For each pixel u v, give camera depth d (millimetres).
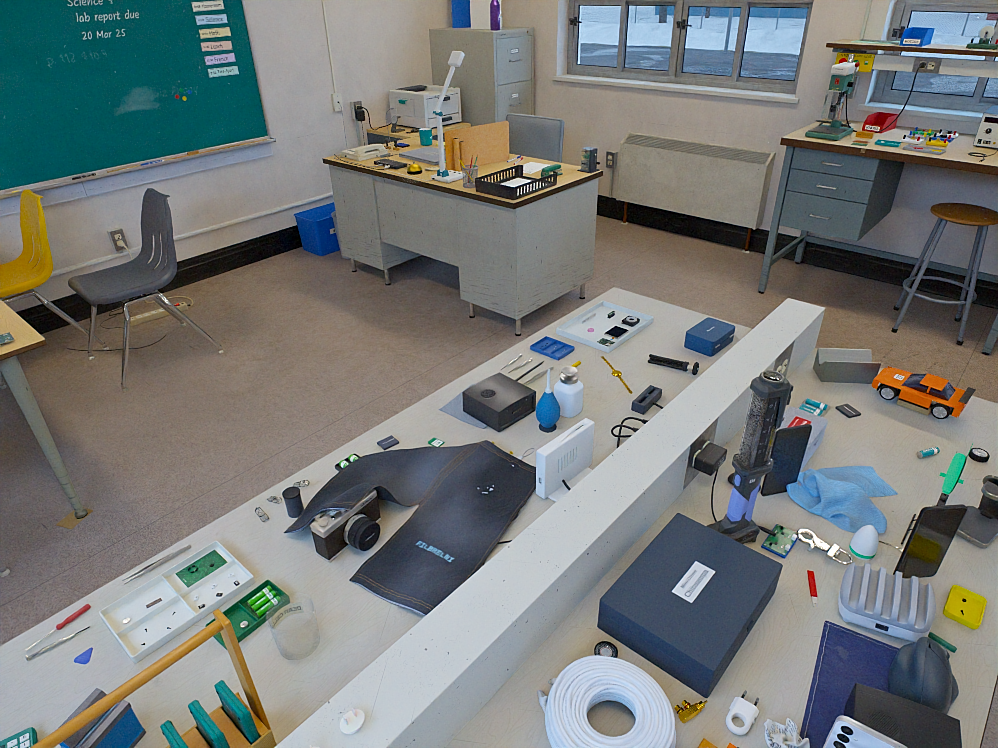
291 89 4252
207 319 3717
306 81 4312
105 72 3420
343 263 4404
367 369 3202
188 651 729
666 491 1213
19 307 3494
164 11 3531
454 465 1345
